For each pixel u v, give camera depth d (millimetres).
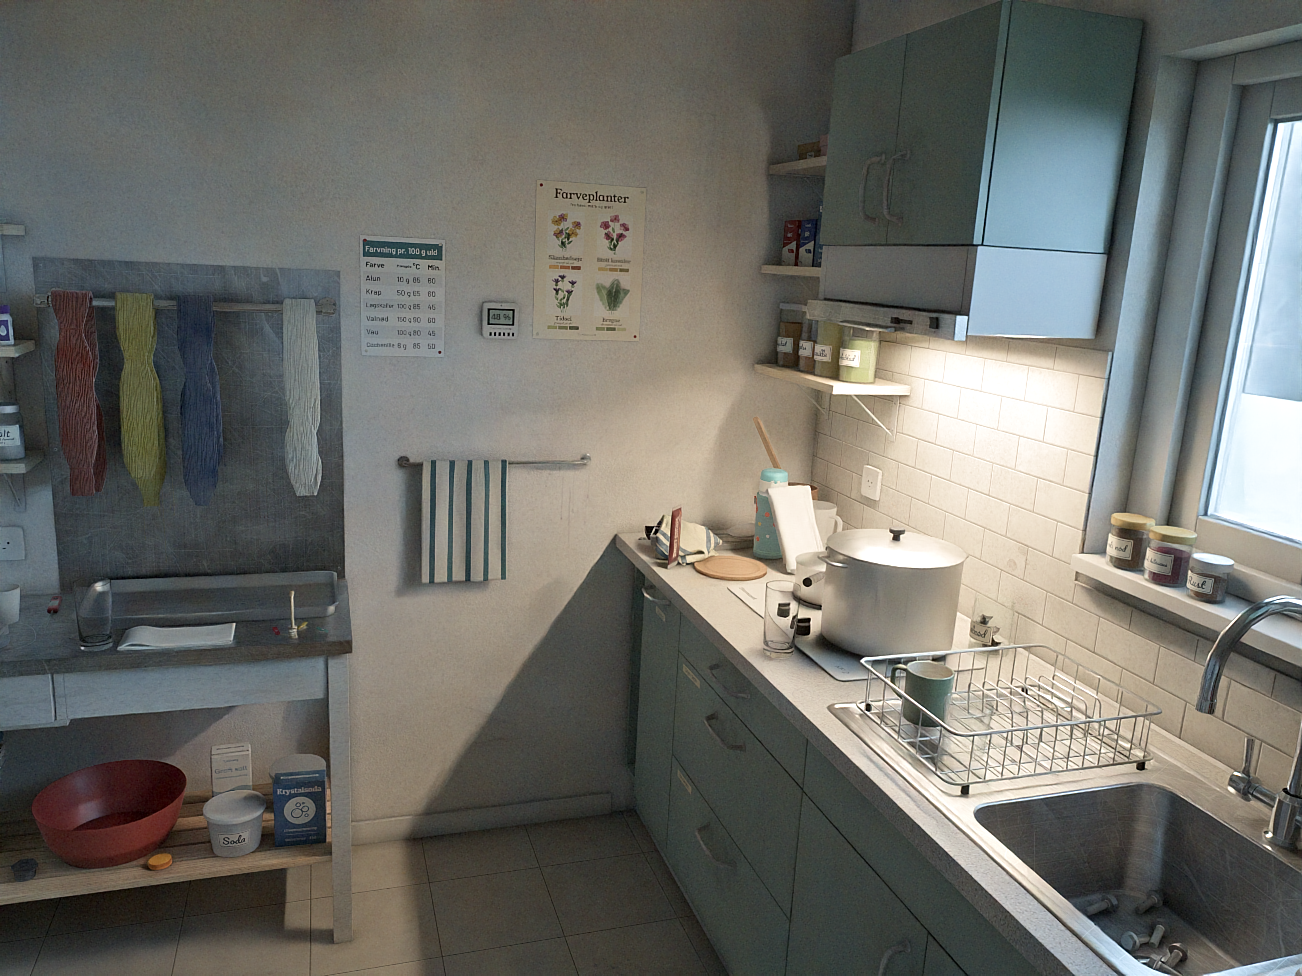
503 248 2621
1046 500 2065
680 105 2679
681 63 2654
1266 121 1708
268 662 2255
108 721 2587
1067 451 2004
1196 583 1710
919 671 1769
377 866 2774
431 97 2484
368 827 2863
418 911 2595
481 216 2586
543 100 2568
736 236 2811
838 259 2275
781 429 2992
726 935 2265
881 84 2069
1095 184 1840
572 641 2940
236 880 2681
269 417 2536
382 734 2825
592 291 2718
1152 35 1789
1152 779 1610
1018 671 2032
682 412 2882
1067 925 1231
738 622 2228
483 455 2731
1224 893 1487
